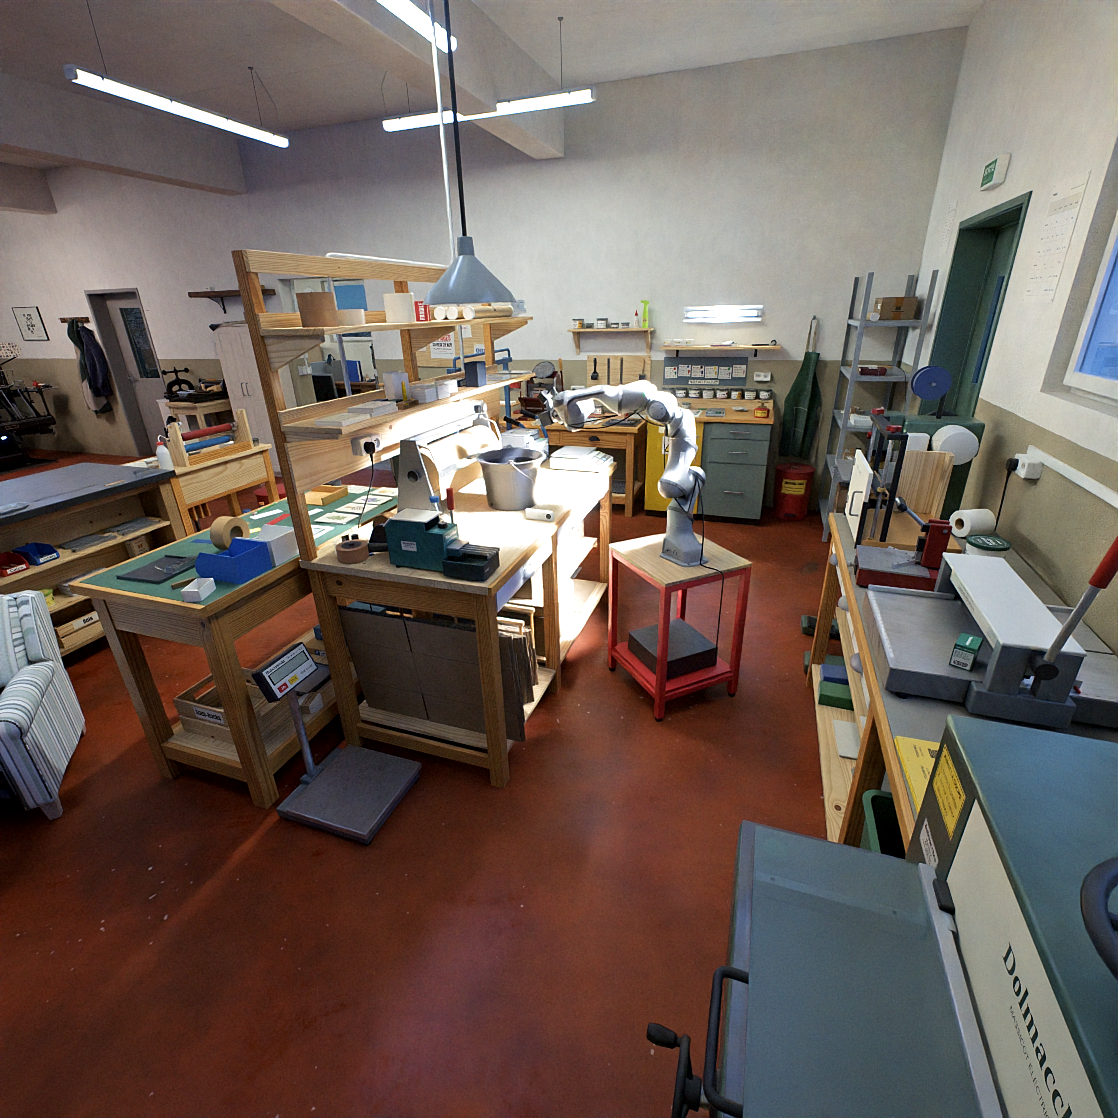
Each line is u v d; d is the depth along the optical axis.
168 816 2.163
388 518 2.176
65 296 7.175
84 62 3.810
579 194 4.807
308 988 1.598
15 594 2.531
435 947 1.692
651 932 1.717
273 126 5.269
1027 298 2.341
